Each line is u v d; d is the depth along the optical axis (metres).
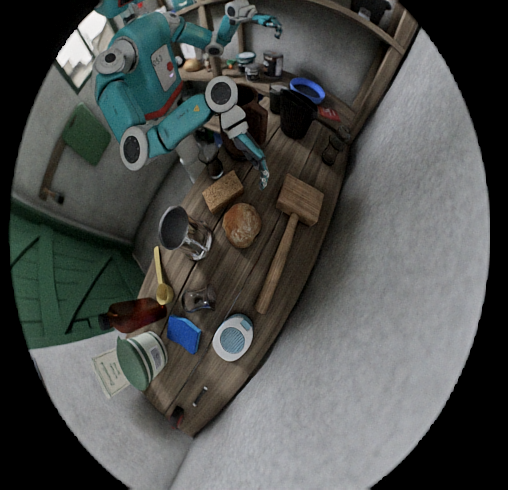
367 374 0.064
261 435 0.107
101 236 0.777
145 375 0.187
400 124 0.116
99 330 0.305
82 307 0.304
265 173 0.255
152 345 0.270
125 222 1.099
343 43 0.226
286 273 0.345
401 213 0.105
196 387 0.287
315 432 0.060
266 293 0.311
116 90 0.110
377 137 0.216
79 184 0.455
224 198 0.361
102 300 0.484
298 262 0.348
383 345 0.066
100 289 0.519
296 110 0.309
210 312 0.335
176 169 1.409
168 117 0.177
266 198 0.386
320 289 0.264
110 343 0.318
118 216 0.981
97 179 0.617
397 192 0.120
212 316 0.333
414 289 0.057
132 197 1.078
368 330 0.095
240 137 0.220
